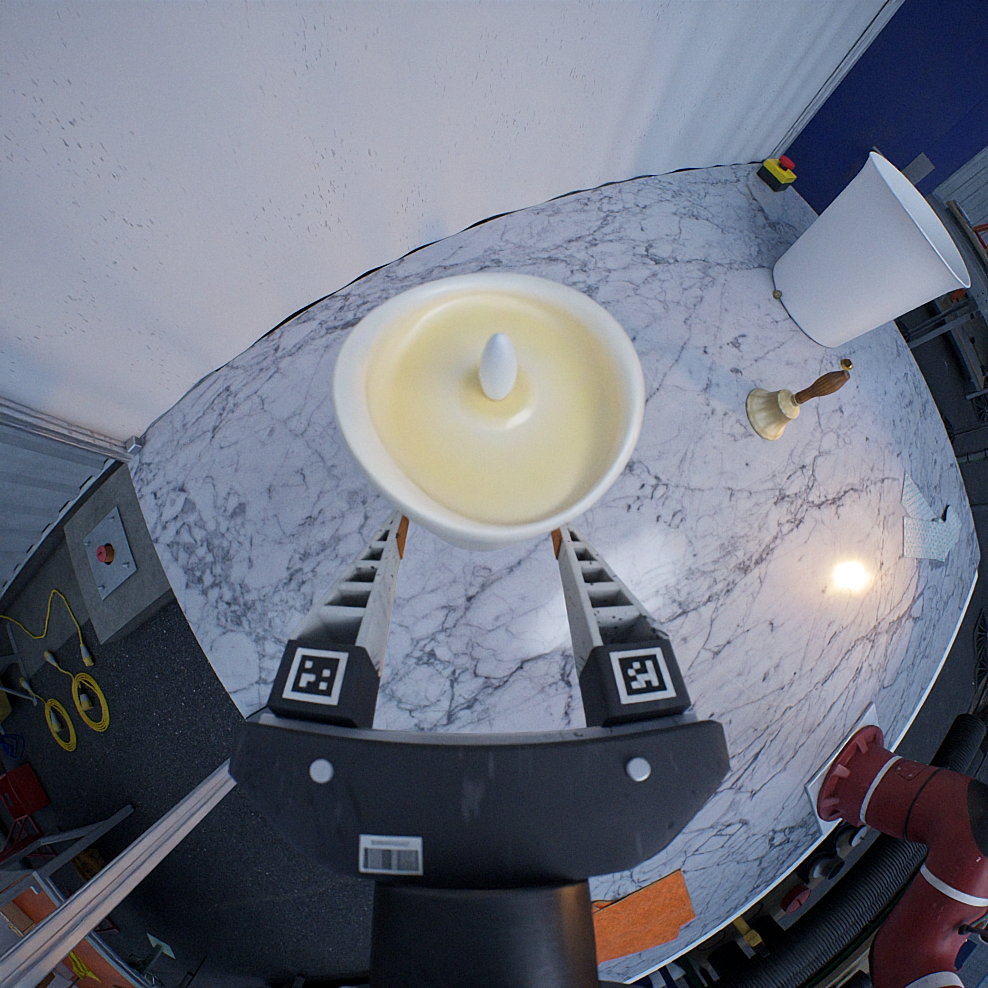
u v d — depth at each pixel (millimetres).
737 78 301
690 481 438
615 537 421
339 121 219
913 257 239
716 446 448
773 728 404
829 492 460
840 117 471
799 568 438
